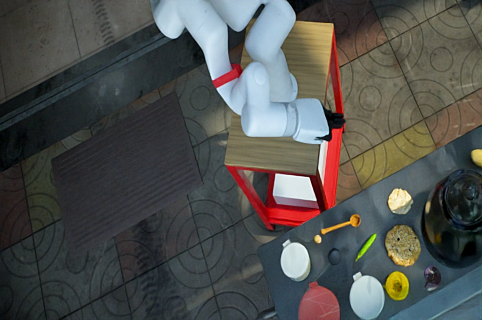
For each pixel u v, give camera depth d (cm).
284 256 139.8
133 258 243.2
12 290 246.0
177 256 240.9
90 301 239.8
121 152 259.3
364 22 264.1
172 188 250.4
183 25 132.0
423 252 144.1
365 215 149.0
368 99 251.8
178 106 262.8
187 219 245.5
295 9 271.3
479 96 245.3
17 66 282.5
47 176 261.1
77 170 259.4
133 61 274.3
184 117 261.2
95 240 247.6
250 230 240.2
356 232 148.0
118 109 267.2
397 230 144.8
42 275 246.3
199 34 127.6
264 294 231.0
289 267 138.9
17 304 243.7
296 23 181.0
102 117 266.9
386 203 149.3
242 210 243.4
